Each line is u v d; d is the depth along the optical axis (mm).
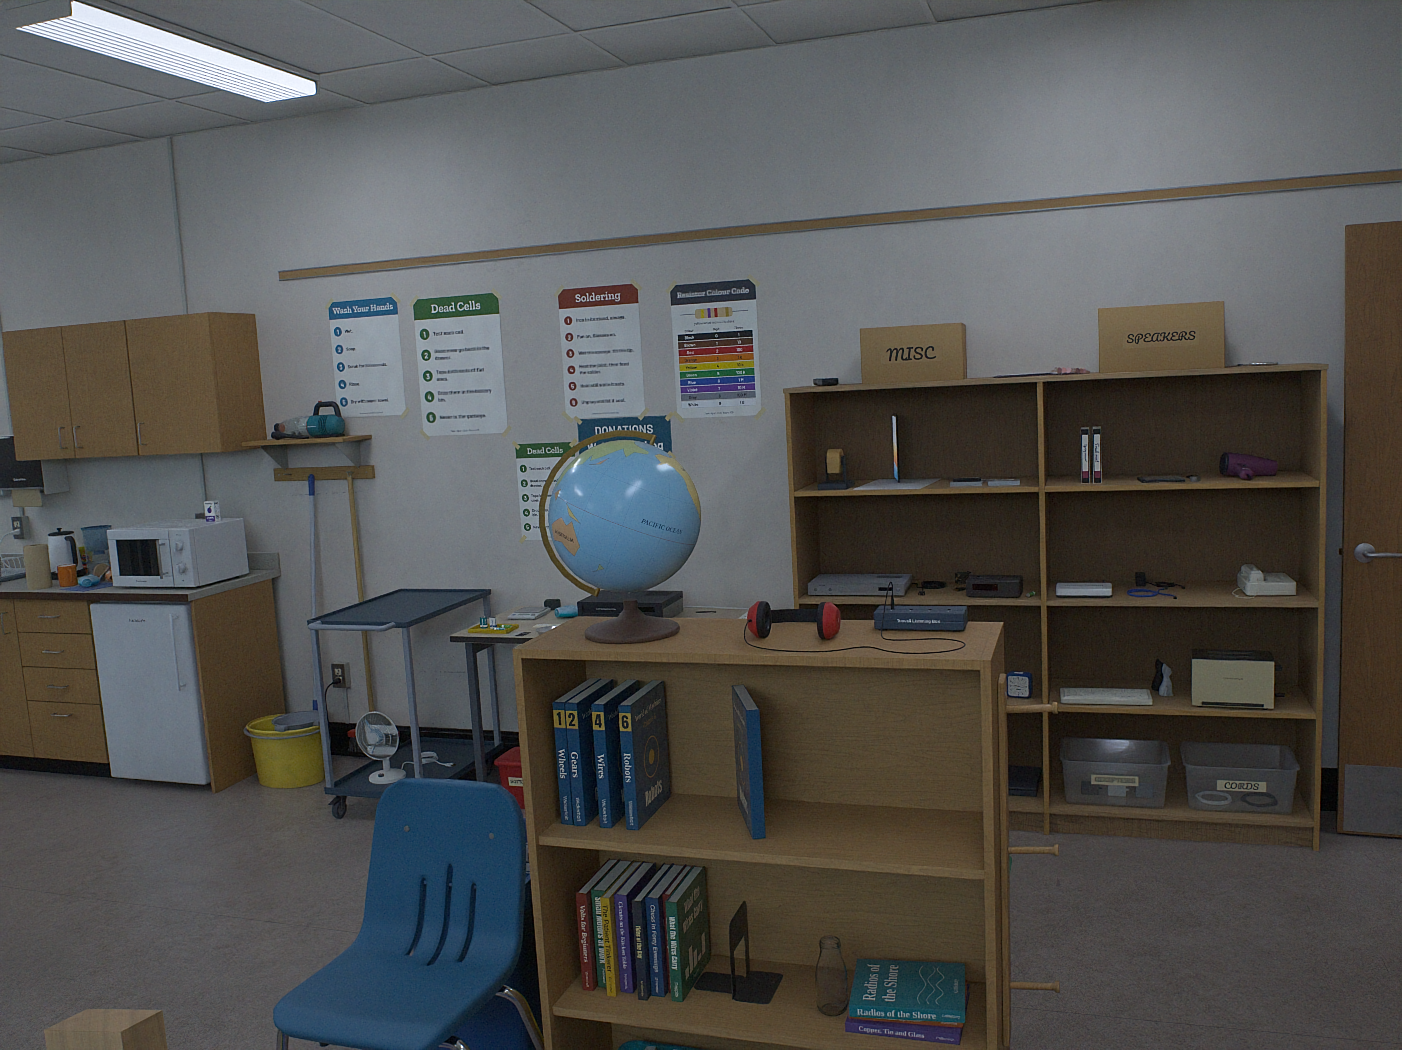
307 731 5131
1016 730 4577
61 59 4111
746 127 4596
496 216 4974
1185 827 4084
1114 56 4153
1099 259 4264
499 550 5188
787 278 4628
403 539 5332
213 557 5175
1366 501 3869
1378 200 3958
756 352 4706
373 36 4107
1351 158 3966
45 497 5964
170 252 5516
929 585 4496
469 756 5110
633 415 4904
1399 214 3944
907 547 4612
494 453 5130
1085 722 4491
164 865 4343
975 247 4393
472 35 4169
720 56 4588
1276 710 3939
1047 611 4185
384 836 2748
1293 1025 2917
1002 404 4426
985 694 1995
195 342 5160
